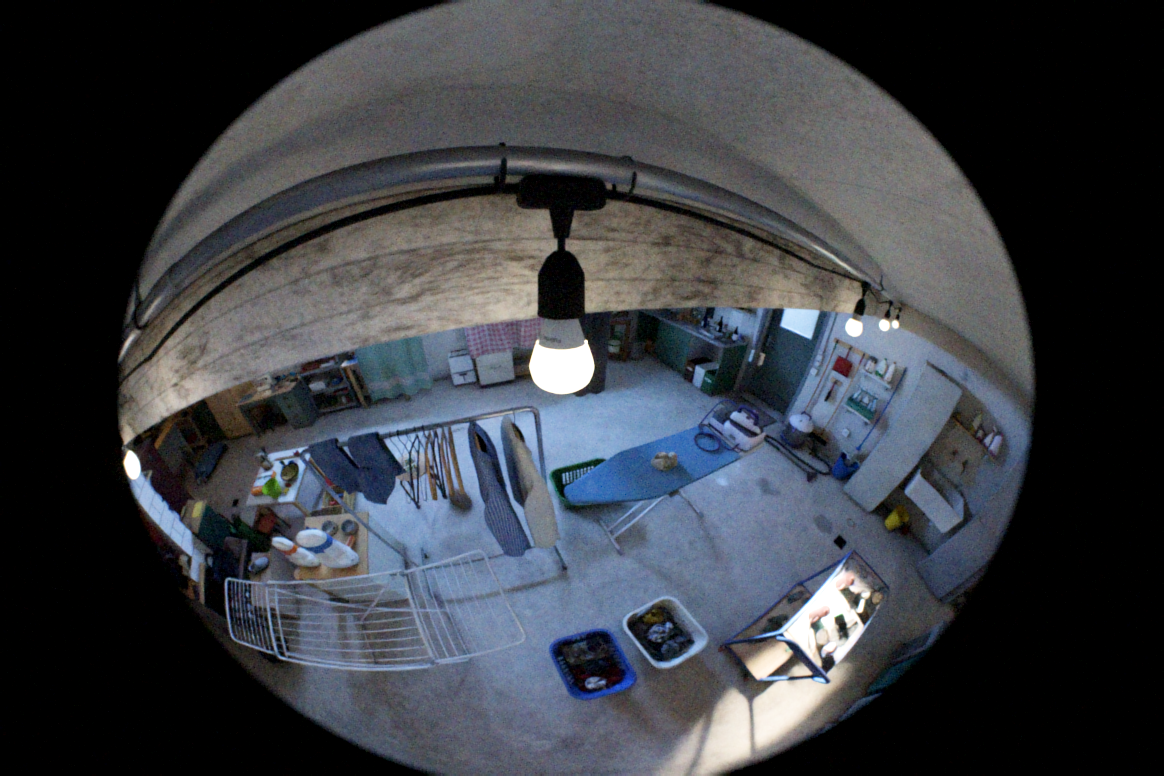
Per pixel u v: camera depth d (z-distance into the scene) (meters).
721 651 0.976
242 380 0.302
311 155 0.077
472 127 0.135
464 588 1.494
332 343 0.388
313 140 0.058
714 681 0.750
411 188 0.296
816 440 2.696
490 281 0.462
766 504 2.124
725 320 3.851
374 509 1.993
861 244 0.319
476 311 0.483
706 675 0.817
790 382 3.217
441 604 1.337
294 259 0.269
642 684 0.839
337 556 0.905
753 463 2.630
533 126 0.150
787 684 0.483
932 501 0.864
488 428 3.168
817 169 0.122
